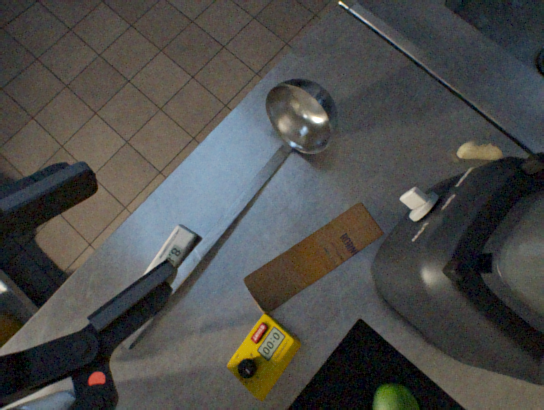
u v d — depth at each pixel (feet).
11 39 5.066
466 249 1.053
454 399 1.486
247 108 1.728
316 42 1.798
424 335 1.467
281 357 1.384
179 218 1.625
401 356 1.517
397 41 1.804
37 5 5.172
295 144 1.669
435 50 1.819
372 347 1.523
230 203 1.641
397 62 1.782
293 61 1.777
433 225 1.168
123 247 1.599
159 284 0.468
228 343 1.528
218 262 1.590
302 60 1.779
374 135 1.709
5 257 4.496
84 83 4.954
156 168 4.733
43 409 1.277
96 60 5.022
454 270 0.974
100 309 0.424
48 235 4.554
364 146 1.698
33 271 4.467
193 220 1.624
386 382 1.497
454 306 1.055
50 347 0.386
